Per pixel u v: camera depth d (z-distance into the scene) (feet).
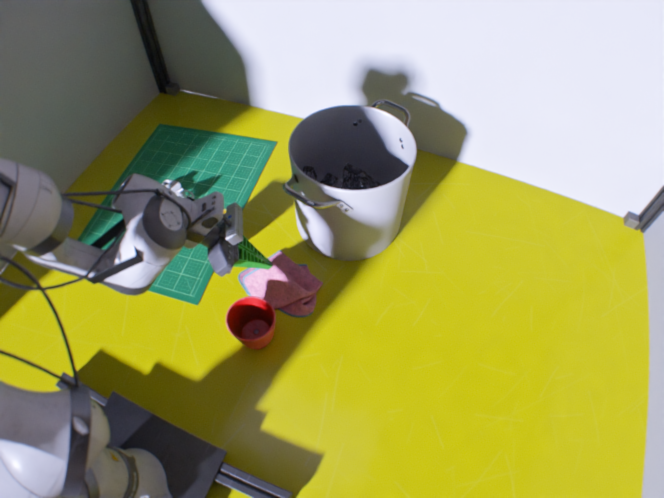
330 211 2.928
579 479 2.450
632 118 2.986
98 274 2.030
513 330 3.124
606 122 3.135
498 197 3.908
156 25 4.053
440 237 3.617
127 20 3.799
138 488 1.989
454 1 2.875
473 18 2.929
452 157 4.166
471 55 3.196
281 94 4.316
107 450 1.878
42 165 3.438
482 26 2.953
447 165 4.129
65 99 3.441
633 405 2.739
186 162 4.063
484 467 2.538
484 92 3.429
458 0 2.856
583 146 3.425
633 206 3.673
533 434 2.658
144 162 4.062
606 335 3.091
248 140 4.256
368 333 3.097
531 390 2.846
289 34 3.661
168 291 3.235
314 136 3.343
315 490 2.453
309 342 3.044
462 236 3.629
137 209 2.101
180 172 3.983
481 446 2.622
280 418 2.719
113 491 1.741
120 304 3.157
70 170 3.819
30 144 3.219
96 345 2.944
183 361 2.919
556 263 3.490
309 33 3.582
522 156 3.807
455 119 3.780
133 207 2.110
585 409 2.745
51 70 3.152
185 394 2.780
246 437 2.634
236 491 2.424
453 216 3.755
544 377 2.901
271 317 2.938
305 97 4.236
